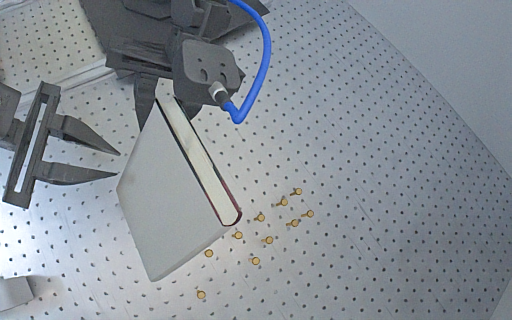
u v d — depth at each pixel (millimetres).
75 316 303
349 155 460
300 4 737
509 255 237
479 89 416
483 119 407
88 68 591
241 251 370
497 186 334
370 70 584
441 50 498
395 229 345
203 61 230
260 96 566
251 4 693
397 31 605
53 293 328
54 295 327
